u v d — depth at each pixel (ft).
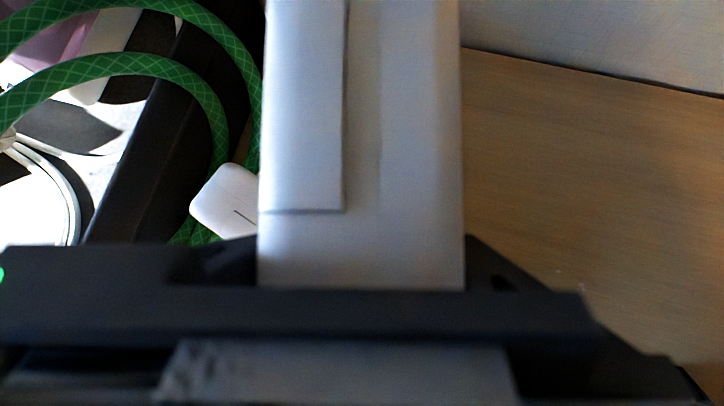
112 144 1.059
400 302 0.175
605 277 1.061
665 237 1.076
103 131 1.071
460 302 0.174
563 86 1.209
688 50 1.088
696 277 1.044
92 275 0.194
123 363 0.193
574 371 0.172
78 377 0.191
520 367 0.172
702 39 1.043
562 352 0.166
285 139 0.286
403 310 0.171
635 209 1.100
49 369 0.191
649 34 1.076
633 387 0.227
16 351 0.185
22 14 0.782
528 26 1.171
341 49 0.294
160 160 1.040
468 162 1.170
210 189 0.899
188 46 1.031
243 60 1.086
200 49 1.081
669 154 1.133
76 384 0.194
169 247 0.210
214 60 1.158
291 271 0.276
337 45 0.294
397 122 0.295
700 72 1.148
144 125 0.952
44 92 0.780
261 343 0.170
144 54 0.896
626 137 1.154
